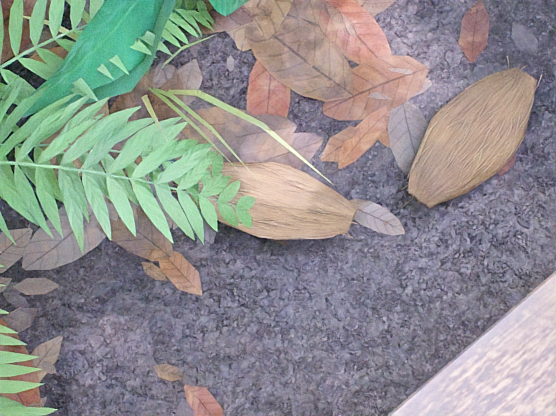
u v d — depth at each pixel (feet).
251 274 4.432
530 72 4.581
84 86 4.042
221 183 3.897
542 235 4.432
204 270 4.441
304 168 4.520
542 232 4.435
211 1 4.286
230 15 4.664
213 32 4.650
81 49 3.924
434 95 4.572
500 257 4.418
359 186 4.497
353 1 4.662
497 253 4.421
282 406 4.315
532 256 4.415
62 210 4.503
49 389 4.356
